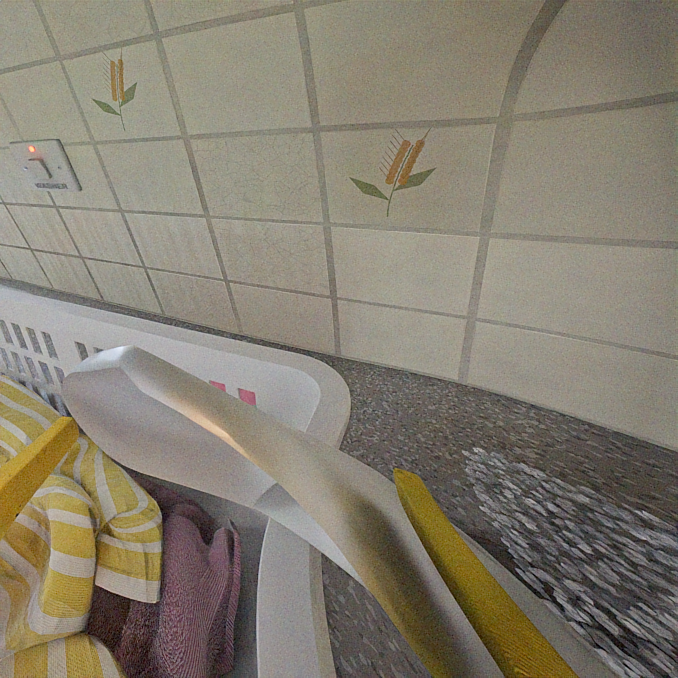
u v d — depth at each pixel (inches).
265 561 6.93
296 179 14.85
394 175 12.94
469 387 16.21
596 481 13.86
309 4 11.27
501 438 14.64
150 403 4.90
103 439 5.07
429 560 3.56
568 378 14.24
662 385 13.30
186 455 5.63
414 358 16.88
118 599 12.13
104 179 20.15
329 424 8.67
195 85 14.65
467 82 10.47
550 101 10.04
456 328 14.98
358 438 15.35
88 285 27.42
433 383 16.65
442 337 15.54
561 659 2.85
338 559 5.64
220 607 11.69
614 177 10.47
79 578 10.99
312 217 15.45
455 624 3.20
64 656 10.93
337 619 12.13
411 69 10.93
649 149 10.05
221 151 15.75
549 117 10.21
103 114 17.67
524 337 13.91
